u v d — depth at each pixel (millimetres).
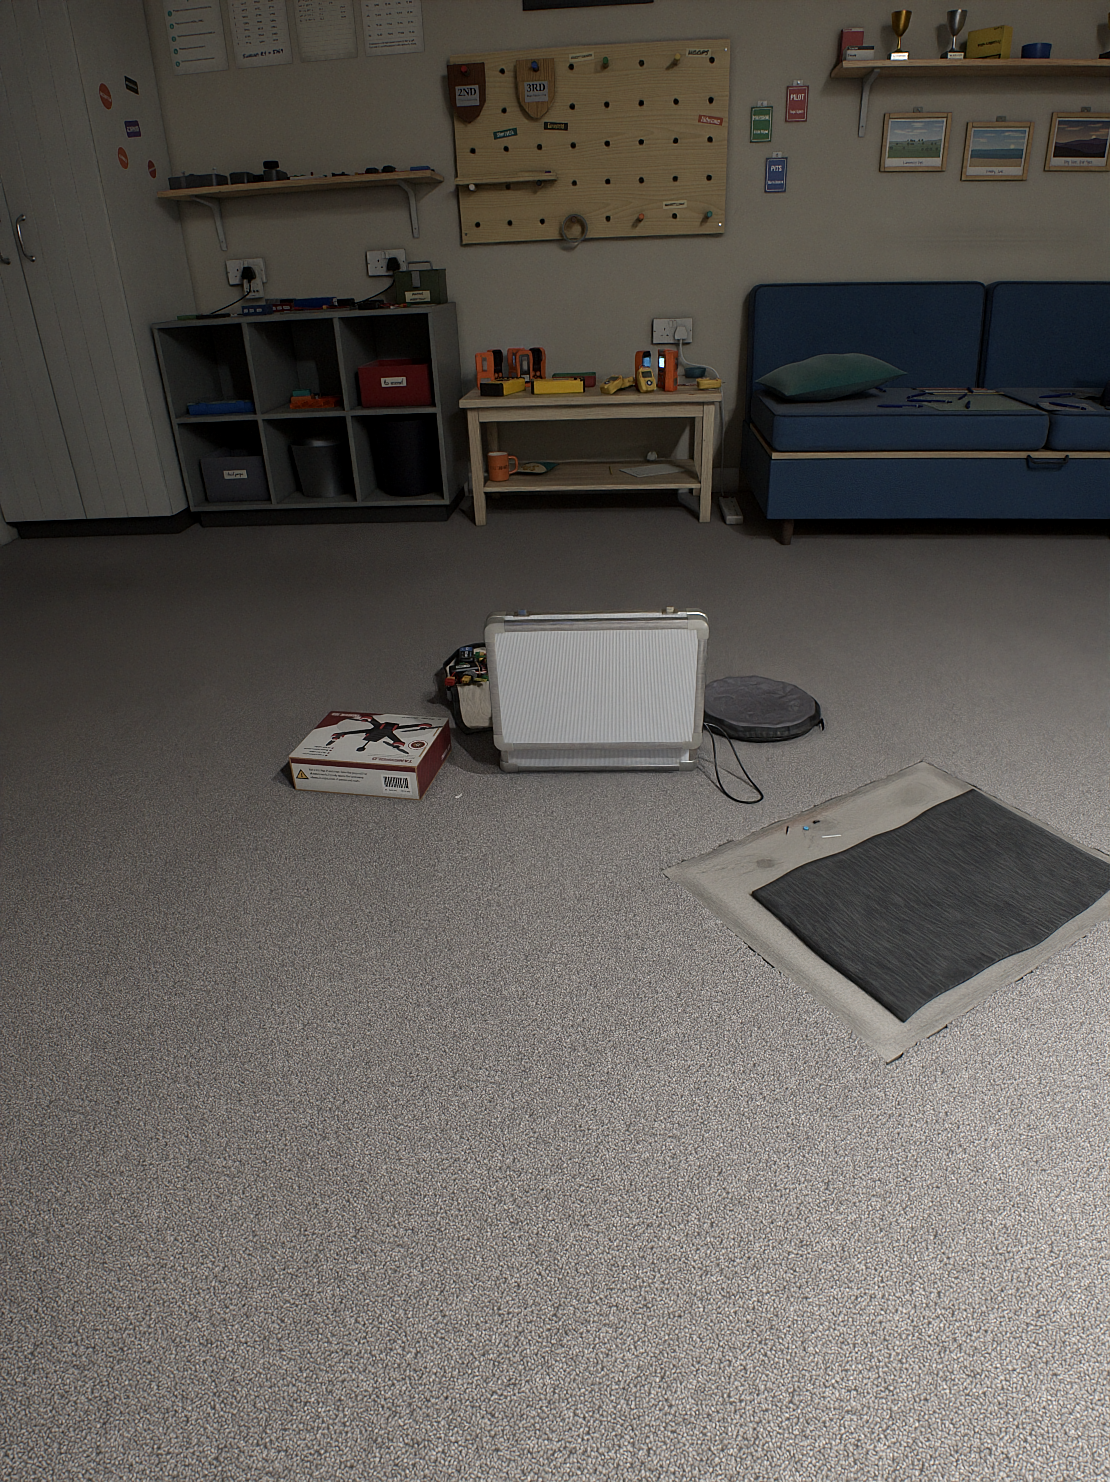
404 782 1604
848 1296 810
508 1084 1049
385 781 1612
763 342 3208
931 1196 896
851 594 2492
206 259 3358
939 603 2407
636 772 1676
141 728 1919
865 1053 1065
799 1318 795
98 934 1315
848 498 2787
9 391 3122
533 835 1506
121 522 3381
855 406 2769
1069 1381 730
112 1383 760
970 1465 680
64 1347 788
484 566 2842
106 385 3085
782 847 1447
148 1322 809
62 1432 723
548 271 3290
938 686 1952
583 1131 987
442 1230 888
